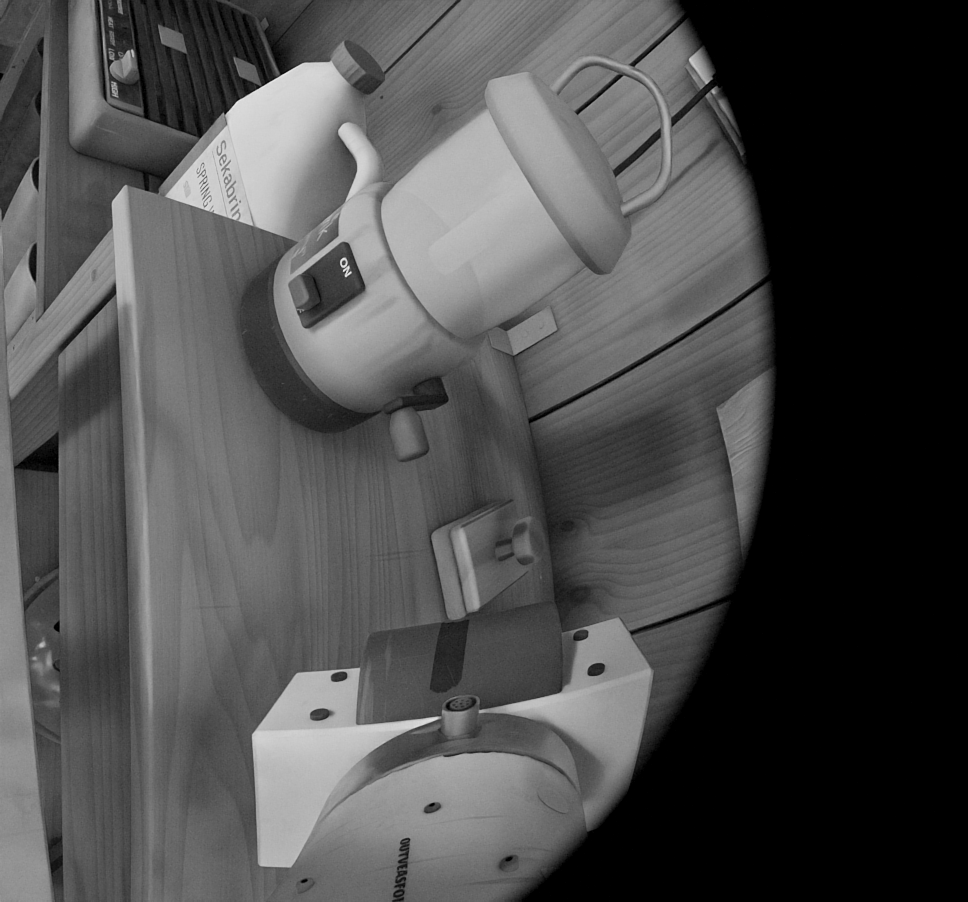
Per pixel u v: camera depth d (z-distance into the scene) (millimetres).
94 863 247
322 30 785
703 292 286
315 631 277
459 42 548
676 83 291
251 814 224
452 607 312
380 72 466
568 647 135
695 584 252
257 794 155
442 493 357
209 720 238
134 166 687
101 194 658
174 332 314
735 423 205
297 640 271
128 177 687
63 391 394
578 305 412
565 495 399
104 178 671
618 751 93
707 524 256
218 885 202
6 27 1239
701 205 284
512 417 436
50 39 744
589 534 366
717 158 261
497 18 491
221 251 353
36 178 819
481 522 325
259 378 317
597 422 381
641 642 285
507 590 354
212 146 571
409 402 251
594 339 393
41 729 503
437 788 87
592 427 385
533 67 453
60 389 400
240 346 329
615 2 338
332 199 510
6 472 237
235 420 308
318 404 301
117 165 688
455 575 316
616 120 365
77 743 293
